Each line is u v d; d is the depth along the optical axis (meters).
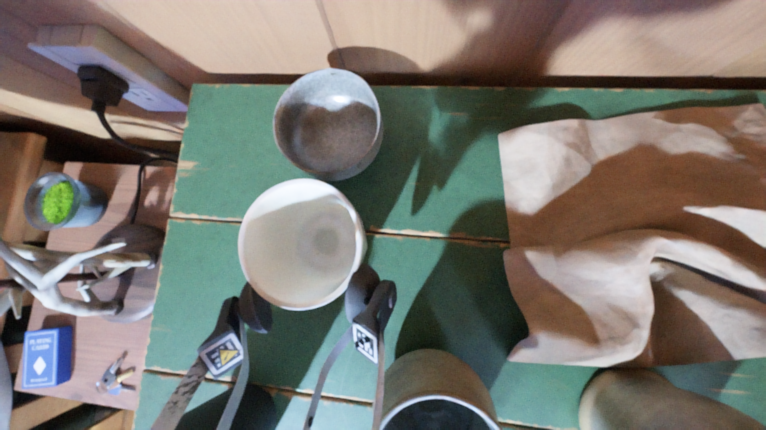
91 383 0.444
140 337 0.445
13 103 0.426
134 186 0.482
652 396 0.169
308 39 0.238
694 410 0.151
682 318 0.187
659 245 0.165
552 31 0.209
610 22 0.197
